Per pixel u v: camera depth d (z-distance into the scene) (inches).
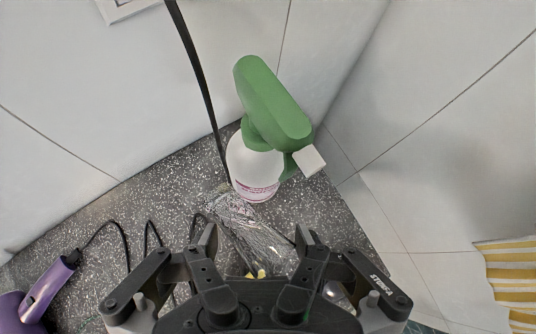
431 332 23.63
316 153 5.15
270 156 7.90
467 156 11.77
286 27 9.44
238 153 8.11
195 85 9.63
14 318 5.83
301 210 13.20
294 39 10.57
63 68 4.67
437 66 10.91
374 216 25.99
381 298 3.26
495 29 6.66
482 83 8.81
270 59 11.09
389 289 3.39
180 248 11.54
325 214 13.31
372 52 14.86
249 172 8.39
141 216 11.75
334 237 12.91
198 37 7.35
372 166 22.04
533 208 8.13
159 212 12.01
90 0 3.72
